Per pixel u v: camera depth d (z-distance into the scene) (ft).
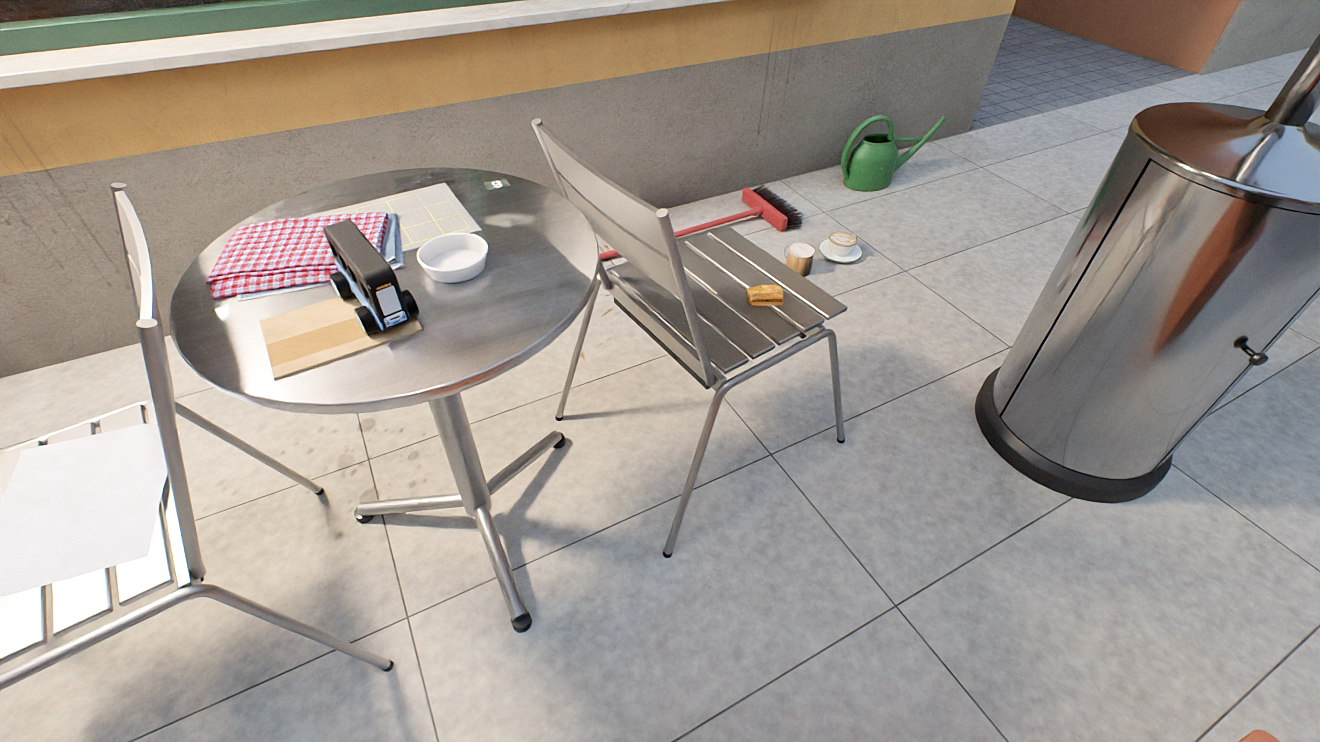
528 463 4.942
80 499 3.113
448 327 2.763
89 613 2.704
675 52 6.953
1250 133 3.680
